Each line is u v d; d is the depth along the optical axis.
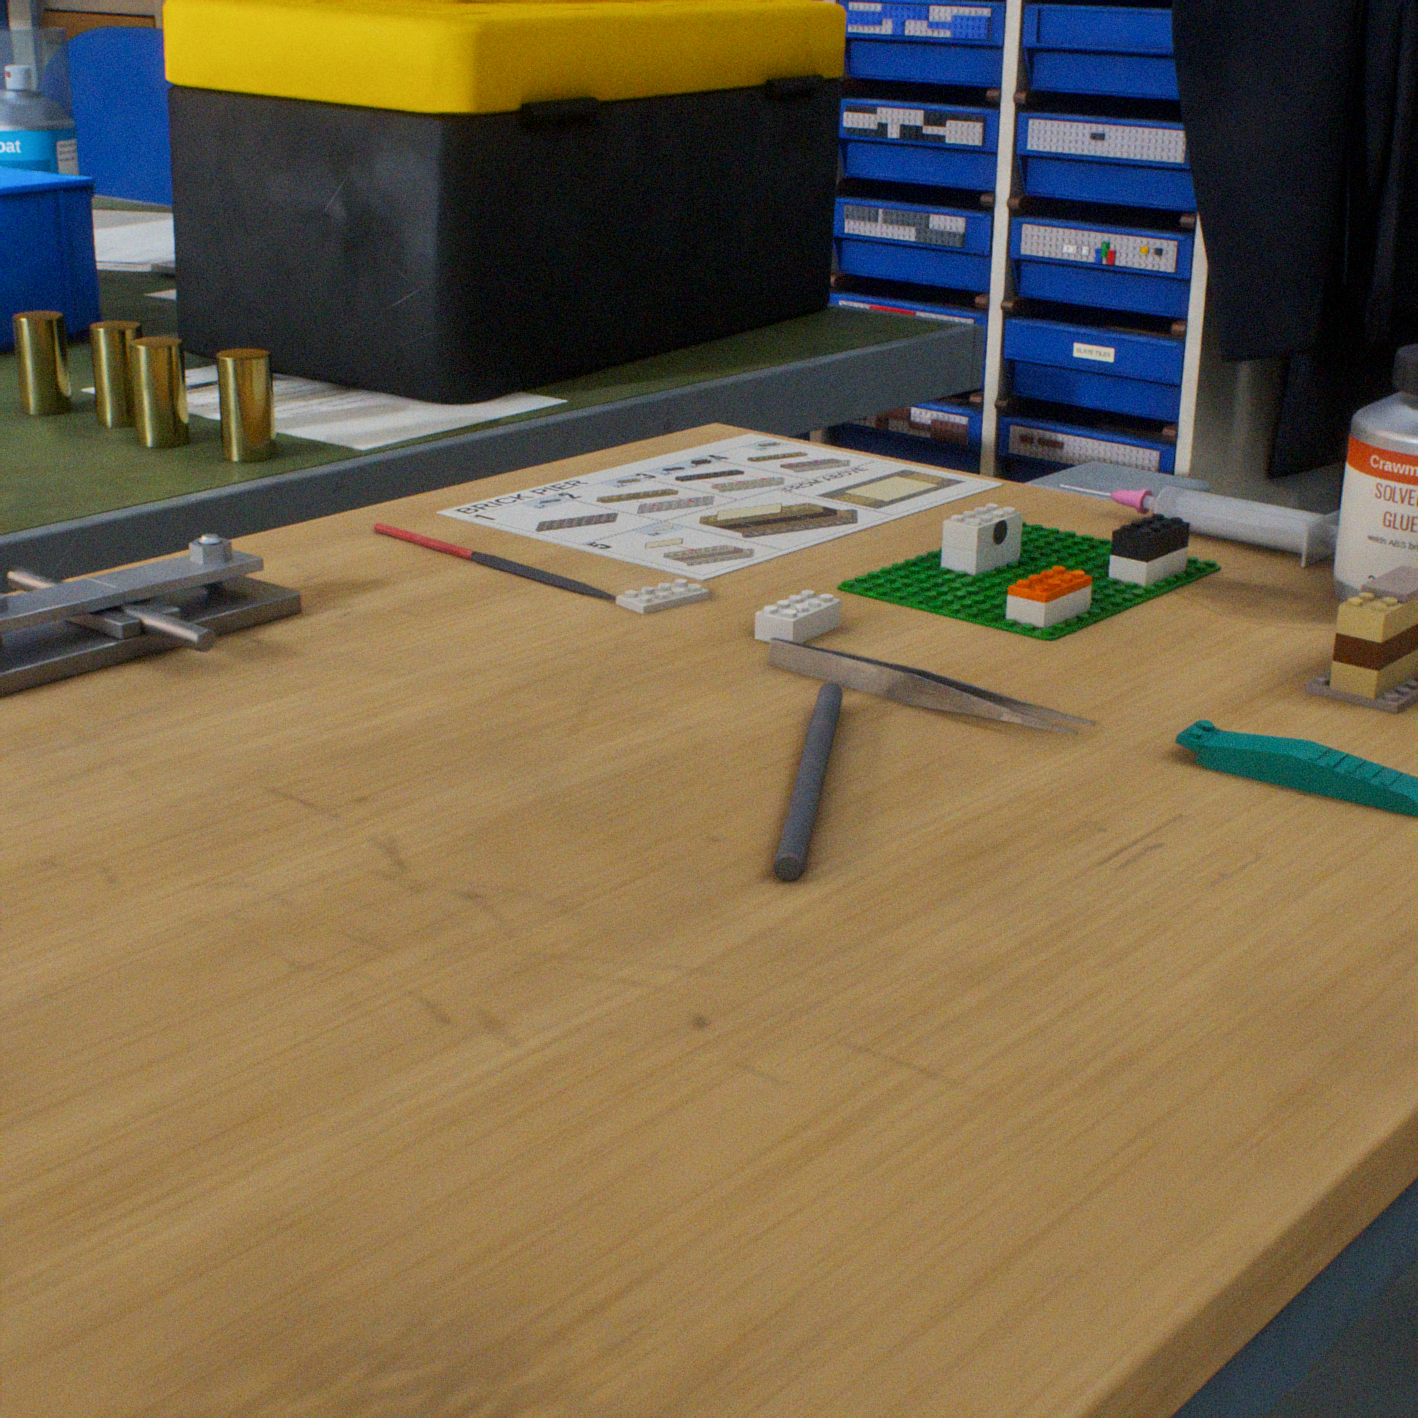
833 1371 0.384
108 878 0.575
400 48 1.079
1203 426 2.383
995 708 0.691
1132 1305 0.404
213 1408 0.372
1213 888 0.579
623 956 0.536
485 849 0.597
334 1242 0.419
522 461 1.095
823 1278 0.410
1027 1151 0.454
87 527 0.907
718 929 0.551
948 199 2.732
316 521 0.916
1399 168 2.223
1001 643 0.774
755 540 0.896
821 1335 0.394
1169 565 0.850
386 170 1.105
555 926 0.552
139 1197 0.433
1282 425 2.492
